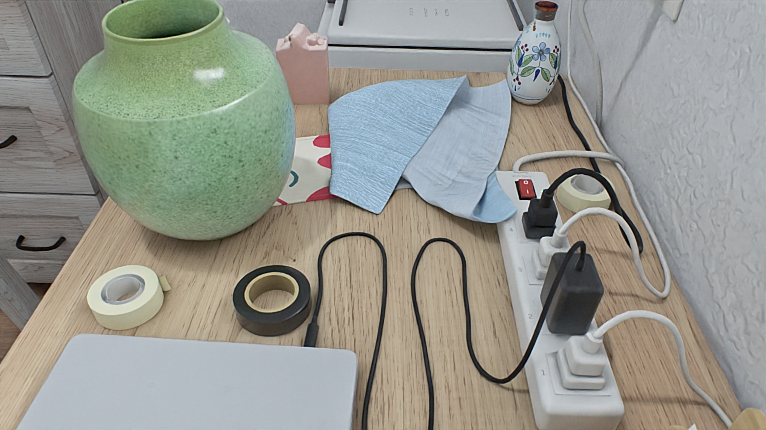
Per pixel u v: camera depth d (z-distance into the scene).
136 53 0.396
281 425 0.368
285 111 0.463
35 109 1.050
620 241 0.540
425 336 0.449
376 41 0.875
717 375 0.427
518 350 0.441
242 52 0.445
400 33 0.877
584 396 0.375
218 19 0.418
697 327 0.462
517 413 0.399
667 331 0.458
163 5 0.457
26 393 0.403
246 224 0.496
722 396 0.413
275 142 0.454
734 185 0.449
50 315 0.458
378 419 0.393
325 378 0.396
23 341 0.438
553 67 0.698
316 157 0.635
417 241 0.535
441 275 0.501
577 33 0.842
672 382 0.421
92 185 1.170
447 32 0.884
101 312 0.437
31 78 1.010
